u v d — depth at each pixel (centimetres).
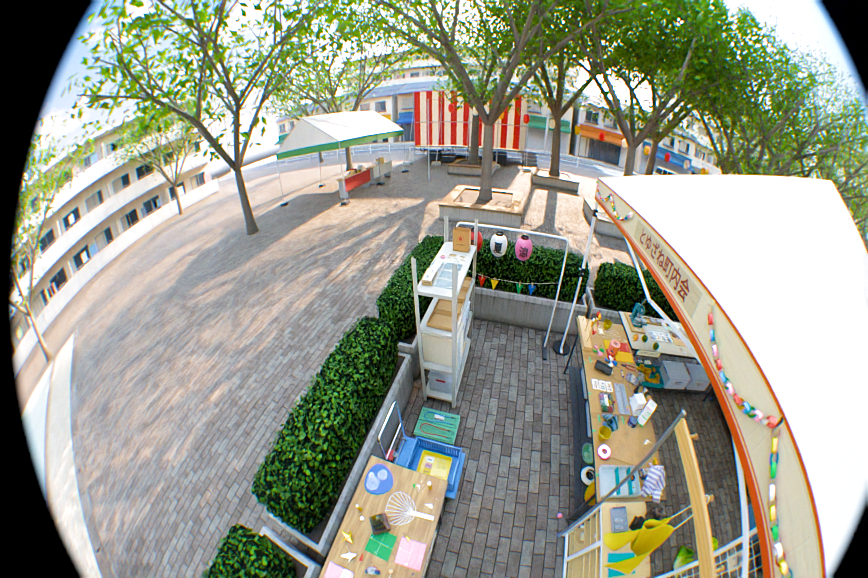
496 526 173.6
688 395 252.3
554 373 301.4
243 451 195.9
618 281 301.6
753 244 68.7
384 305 260.3
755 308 50.2
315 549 115.8
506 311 361.3
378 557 104.8
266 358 301.7
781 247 54.8
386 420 173.7
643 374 270.0
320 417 149.8
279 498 105.4
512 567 146.0
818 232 36.5
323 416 150.2
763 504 22.1
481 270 347.4
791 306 38.7
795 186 58.5
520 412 261.4
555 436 237.0
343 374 178.6
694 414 228.6
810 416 17.7
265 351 311.1
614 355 223.8
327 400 160.0
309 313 381.4
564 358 319.8
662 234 108.2
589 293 351.2
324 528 128.4
